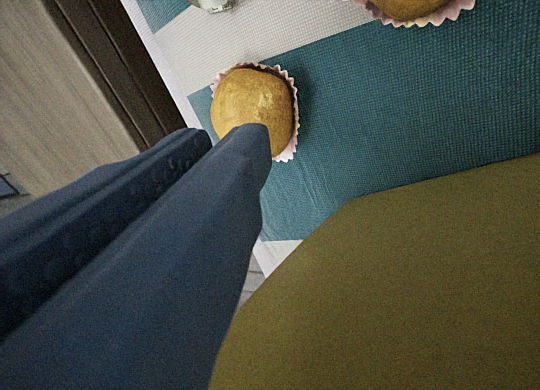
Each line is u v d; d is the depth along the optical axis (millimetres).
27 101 462
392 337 71
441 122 133
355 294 91
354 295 90
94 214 51
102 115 408
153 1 160
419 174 151
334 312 88
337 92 144
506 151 130
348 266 105
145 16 167
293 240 221
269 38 143
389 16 107
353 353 73
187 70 175
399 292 83
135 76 430
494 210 97
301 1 129
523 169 113
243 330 102
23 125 509
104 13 401
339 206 184
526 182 104
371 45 127
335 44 132
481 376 56
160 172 71
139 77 435
